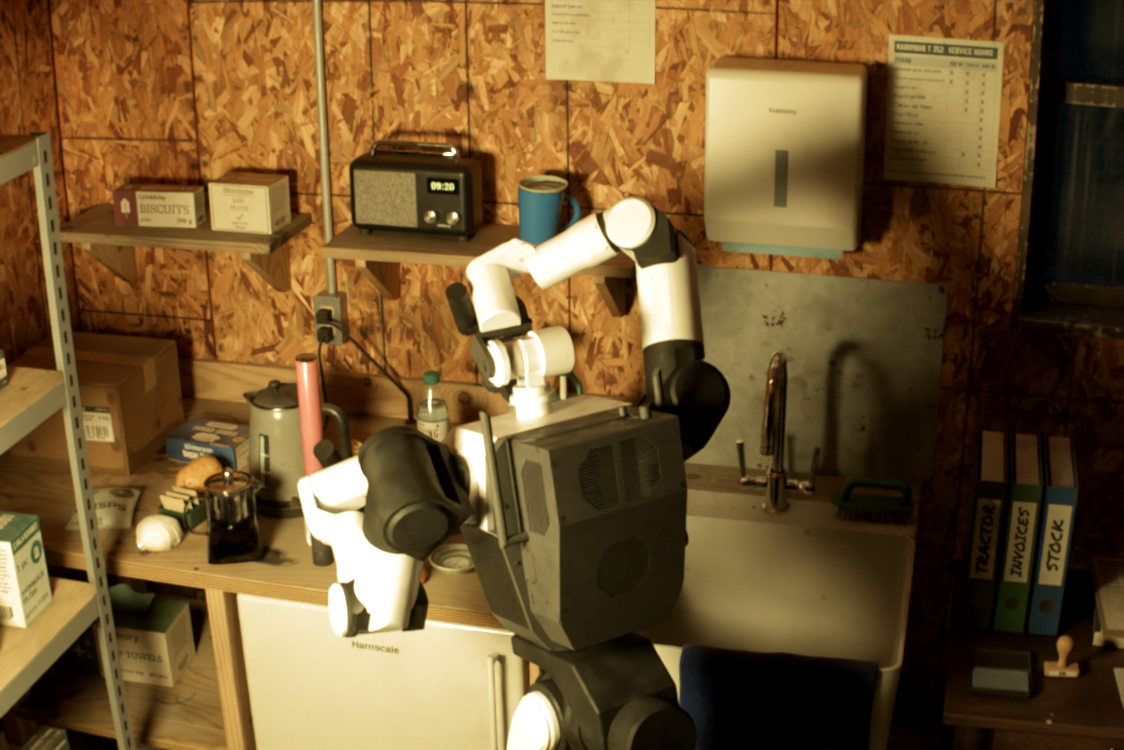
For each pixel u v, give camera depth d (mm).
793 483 3042
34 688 3132
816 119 2836
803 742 2600
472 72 3098
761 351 3162
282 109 3225
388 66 3135
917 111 2912
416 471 2037
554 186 3050
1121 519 3106
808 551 3020
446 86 3122
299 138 3239
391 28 3104
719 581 3085
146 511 2991
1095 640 2756
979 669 2677
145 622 3143
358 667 2802
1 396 2460
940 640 3305
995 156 2905
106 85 3303
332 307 3310
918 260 3019
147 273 3448
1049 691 2627
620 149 3084
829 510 3067
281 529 2925
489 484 2070
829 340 3119
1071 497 2692
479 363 2178
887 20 2864
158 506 3011
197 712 3070
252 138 3265
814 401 3173
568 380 3293
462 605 2668
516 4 3026
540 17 3024
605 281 2992
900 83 2901
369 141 3205
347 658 2800
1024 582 2772
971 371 3073
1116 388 3011
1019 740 2607
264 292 3392
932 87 2887
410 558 2120
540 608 2087
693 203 3089
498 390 2594
